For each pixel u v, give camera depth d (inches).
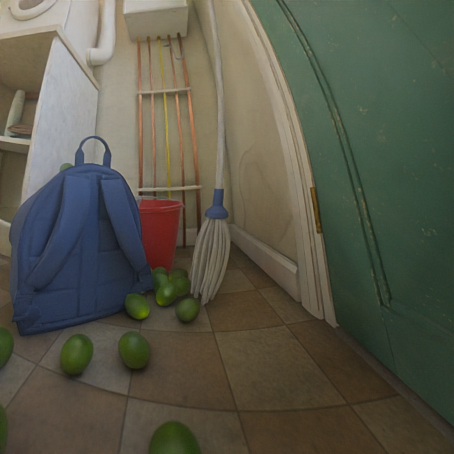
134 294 10.54
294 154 13.14
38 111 24.77
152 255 17.67
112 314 9.26
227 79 34.99
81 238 12.61
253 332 5.40
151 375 3.88
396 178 4.08
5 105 49.49
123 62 53.61
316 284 5.99
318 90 11.23
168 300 10.24
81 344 5.01
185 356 4.83
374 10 6.15
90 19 52.14
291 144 13.82
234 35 29.84
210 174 33.01
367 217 4.88
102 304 9.52
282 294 7.94
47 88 27.25
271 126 18.58
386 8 5.37
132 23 50.47
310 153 11.35
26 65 40.84
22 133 32.27
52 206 13.04
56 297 8.62
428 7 3.26
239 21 27.14
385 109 5.45
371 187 5.33
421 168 3.08
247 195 22.72
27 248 10.18
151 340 6.39
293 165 12.87
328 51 10.45
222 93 24.28
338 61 9.42
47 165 23.81
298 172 12.06
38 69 41.96
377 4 5.90
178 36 51.60
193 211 29.62
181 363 4.41
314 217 8.66
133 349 4.93
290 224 11.51
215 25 30.76
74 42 40.42
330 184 8.34
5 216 26.17
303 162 11.99
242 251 18.75
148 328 7.58
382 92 5.75
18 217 12.83
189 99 41.37
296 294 6.98
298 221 10.12
